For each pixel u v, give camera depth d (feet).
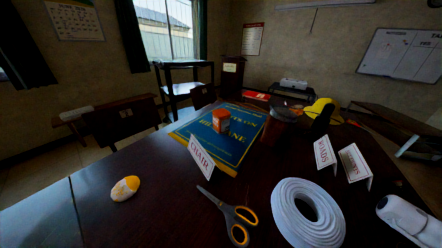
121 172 1.269
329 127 2.304
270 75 11.328
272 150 1.683
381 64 6.789
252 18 10.216
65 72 4.133
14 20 2.733
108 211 0.929
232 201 1.066
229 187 1.185
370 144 1.842
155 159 1.461
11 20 2.718
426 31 5.187
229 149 1.672
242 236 0.842
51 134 4.256
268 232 0.864
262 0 9.231
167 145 1.697
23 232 0.724
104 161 1.382
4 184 2.925
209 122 2.314
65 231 0.772
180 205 1.018
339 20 7.203
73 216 0.864
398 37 5.909
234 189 1.168
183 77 9.142
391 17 5.800
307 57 9.092
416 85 6.169
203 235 0.840
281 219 0.845
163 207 0.995
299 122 2.447
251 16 10.194
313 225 0.774
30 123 3.707
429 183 3.436
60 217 0.843
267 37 10.166
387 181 1.228
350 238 0.807
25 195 2.759
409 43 5.728
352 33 7.088
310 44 8.652
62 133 4.534
